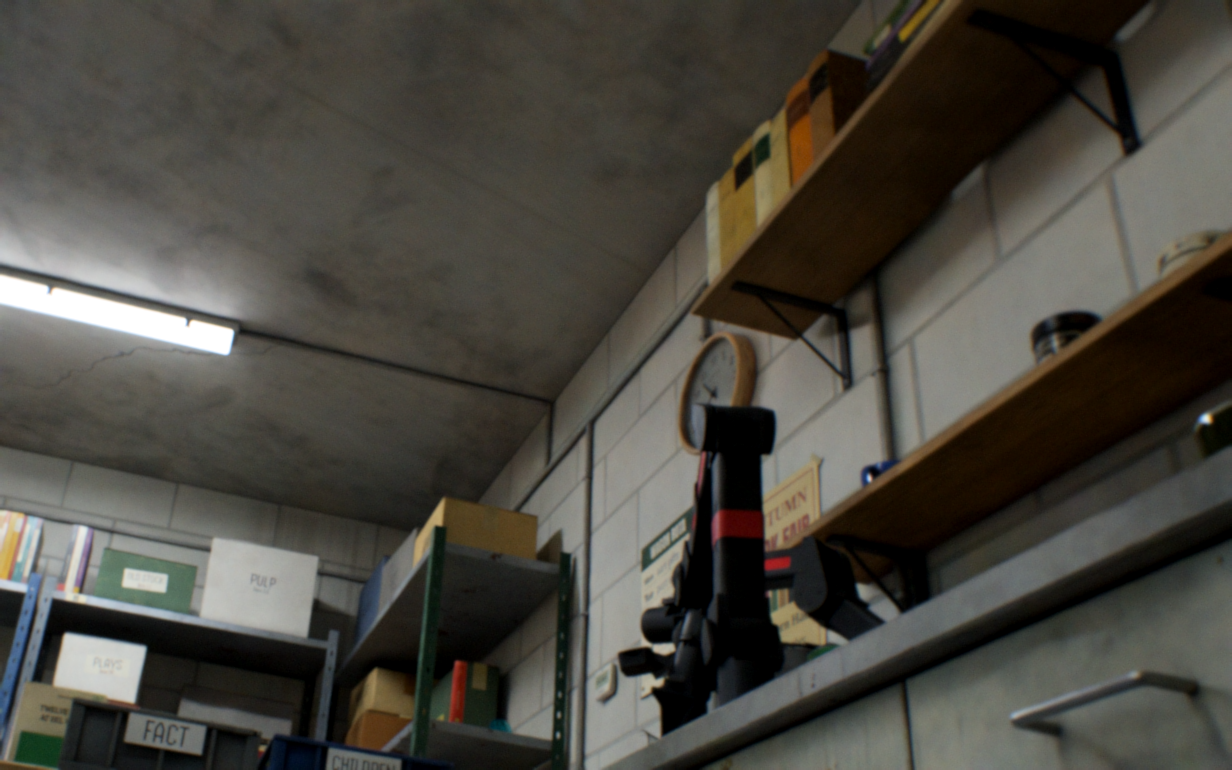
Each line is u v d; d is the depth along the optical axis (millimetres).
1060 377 1447
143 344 4050
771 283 2270
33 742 2092
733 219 2323
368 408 4266
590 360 3784
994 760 860
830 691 1044
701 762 1294
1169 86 1607
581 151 3001
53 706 2158
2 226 3548
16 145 3219
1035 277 1796
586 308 3587
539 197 3171
